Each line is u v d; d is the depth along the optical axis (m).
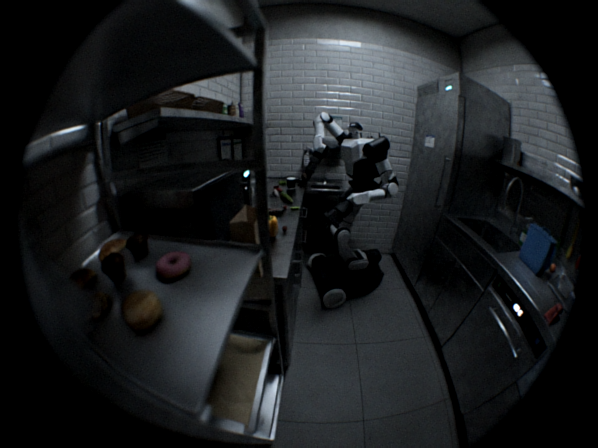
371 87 1.509
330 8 1.130
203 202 0.581
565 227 0.317
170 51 0.157
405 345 1.147
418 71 1.347
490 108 0.809
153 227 0.635
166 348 0.216
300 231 1.367
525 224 0.788
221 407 0.389
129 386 0.056
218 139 1.364
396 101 1.537
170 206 0.587
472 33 0.708
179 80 0.289
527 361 0.209
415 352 1.072
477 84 0.755
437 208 1.283
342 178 1.937
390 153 1.776
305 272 1.992
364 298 1.642
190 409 0.138
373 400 0.798
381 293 1.687
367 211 2.070
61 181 0.252
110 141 0.449
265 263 0.519
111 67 0.114
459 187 1.126
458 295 0.928
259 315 0.736
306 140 1.800
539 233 0.461
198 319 0.283
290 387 0.923
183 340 0.239
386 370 0.986
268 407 0.670
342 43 1.327
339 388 0.908
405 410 0.677
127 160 0.563
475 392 0.447
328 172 1.925
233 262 0.441
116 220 0.512
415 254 1.600
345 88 1.544
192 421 0.102
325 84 1.547
